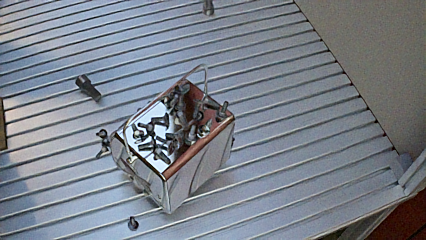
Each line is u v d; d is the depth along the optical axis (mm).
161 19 1090
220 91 971
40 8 1107
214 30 1081
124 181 834
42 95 943
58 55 1012
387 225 1307
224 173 866
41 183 822
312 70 1011
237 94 962
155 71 991
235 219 799
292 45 1056
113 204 811
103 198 812
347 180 851
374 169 867
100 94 931
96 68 992
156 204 810
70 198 811
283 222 798
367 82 934
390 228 1294
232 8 1122
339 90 981
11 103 928
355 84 984
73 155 861
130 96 949
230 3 1133
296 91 974
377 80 895
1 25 1078
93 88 934
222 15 1105
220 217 800
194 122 711
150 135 694
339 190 839
